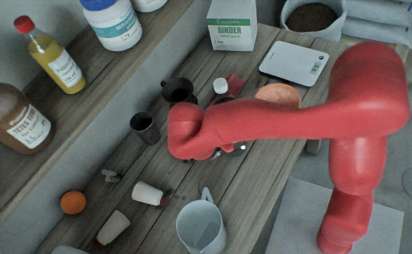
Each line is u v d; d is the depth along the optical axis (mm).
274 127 456
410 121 1846
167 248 947
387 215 997
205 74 1283
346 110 381
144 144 1156
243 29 1215
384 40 1789
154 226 989
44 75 818
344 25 1841
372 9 1664
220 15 1205
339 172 552
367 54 392
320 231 894
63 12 809
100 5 709
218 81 808
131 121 1087
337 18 1551
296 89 1165
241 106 491
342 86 389
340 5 1518
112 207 1047
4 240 909
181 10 869
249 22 1181
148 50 813
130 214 1023
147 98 1222
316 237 998
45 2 762
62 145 690
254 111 472
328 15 1572
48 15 779
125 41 792
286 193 1086
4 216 632
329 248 895
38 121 656
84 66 810
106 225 959
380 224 987
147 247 959
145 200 993
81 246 997
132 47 817
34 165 674
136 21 797
